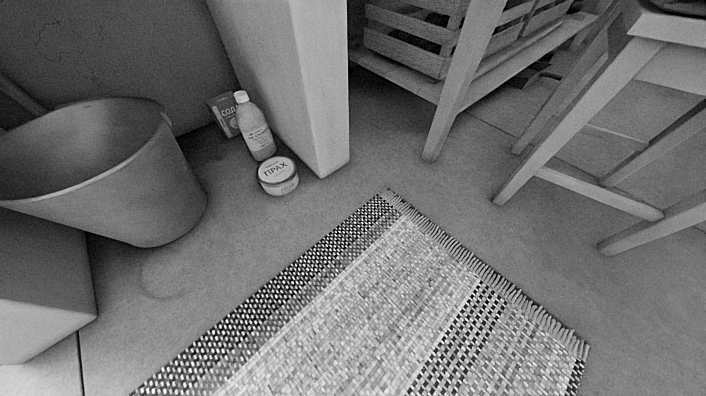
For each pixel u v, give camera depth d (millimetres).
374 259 498
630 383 378
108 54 546
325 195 611
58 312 369
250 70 611
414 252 515
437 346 402
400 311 435
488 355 395
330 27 386
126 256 500
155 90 645
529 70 1086
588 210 593
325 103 482
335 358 389
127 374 376
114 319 425
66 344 400
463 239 537
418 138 764
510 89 976
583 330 425
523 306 448
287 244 523
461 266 496
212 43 667
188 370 377
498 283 474
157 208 437
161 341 405
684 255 519
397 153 717
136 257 499
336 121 538
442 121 576
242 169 666
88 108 455
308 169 669
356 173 662
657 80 312
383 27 779
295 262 491
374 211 575
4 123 505
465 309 443
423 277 475
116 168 341
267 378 375
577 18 1048
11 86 436
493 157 712
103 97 460
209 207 582
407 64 685
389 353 395
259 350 395
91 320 418
